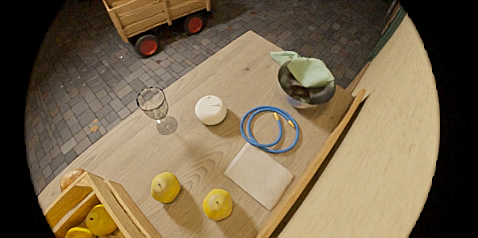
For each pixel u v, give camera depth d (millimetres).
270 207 517
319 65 663
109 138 598
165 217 497
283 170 563
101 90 1686
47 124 1493
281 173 558
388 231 152
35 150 1366
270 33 2157
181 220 495
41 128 1470
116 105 1612
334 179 401
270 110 665
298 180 545
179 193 529
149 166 562
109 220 419
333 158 530
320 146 615
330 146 551
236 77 741
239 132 628
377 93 568
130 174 547
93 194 441
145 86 1724
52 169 1307
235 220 502
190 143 602
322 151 544
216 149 596
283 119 658
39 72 1799
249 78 741
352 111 615
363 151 361
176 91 698
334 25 2331
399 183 189
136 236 349
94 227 390
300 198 532
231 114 660
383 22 2523
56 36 2110
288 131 636
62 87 1695
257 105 682
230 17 2280
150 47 1820
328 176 454
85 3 2492
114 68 1824
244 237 482
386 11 2742
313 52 2036
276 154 596
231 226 494
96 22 2214
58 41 2053
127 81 1743
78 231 397
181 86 710
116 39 2039
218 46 2015
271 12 2380
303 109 682
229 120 648
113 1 1623
